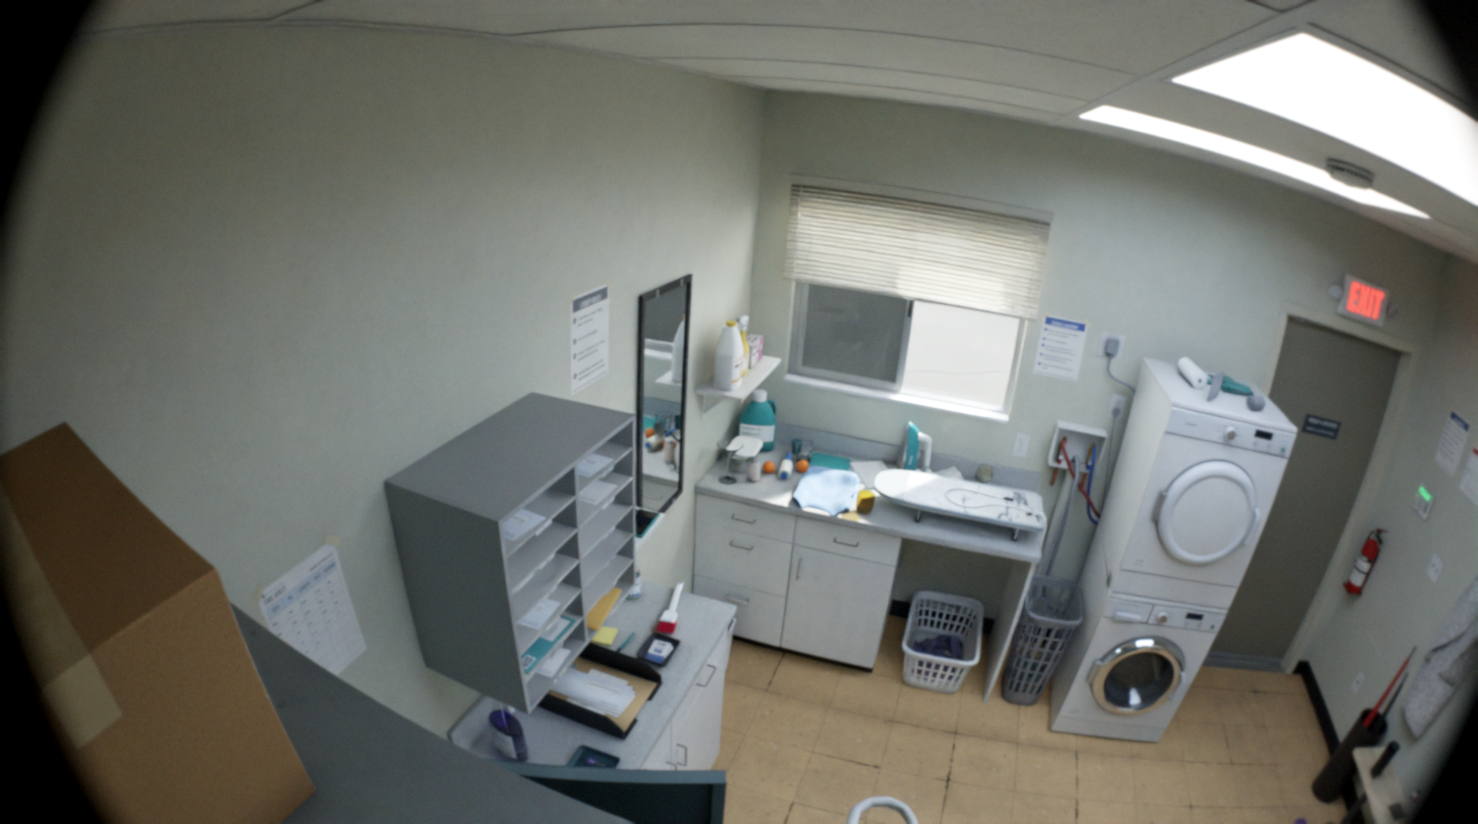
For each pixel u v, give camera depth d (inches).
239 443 35.50
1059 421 122.64
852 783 104.00
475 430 60.00
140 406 27.46
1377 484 101.98
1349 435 105.34
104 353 24.46
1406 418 95.99
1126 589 100.50
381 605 50.99
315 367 41.38
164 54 23.19
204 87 26.84
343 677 46.54
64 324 21.41
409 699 55.17
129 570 12.22
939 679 123.64
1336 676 103.75
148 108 23.50
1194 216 102.95
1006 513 112.03
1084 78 44.59
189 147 27.24
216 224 30.78
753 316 135.62
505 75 53.83
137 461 27.52
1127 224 107.86
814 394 137.06
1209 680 123.16
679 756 82.95
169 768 11.15
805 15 38.41
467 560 49.63
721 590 130.30
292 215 36.58
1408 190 38.33
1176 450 91.10
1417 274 87.01
